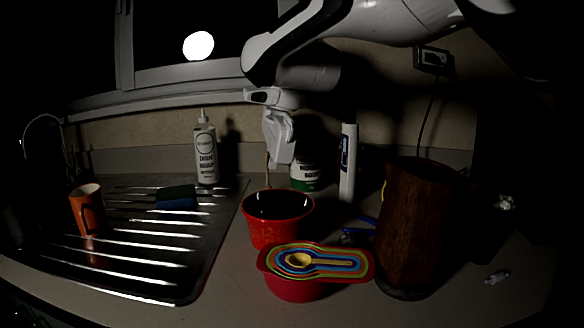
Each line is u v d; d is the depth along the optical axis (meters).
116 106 0.762
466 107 0.700
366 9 0.253
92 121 0.851
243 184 0.757
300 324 0.330
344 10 0.263
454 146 0.755
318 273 0.347
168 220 0.576
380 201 0.642
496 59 0.608
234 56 0.798
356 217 0.573
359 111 0.759
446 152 0.750
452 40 0.623
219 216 0.597
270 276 0.346
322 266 0.351
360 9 0.256
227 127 0.819
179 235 0.527
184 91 0.841
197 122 0.822
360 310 0.343
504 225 0.337
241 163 0.840
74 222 0.572
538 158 0.359
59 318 0.333
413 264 0.309
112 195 0.718
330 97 0.754
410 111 0.737
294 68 0.420
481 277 0.354
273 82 0.439
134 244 0.494
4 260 0.398
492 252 0.364
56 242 0.486
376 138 0.783
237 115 0.803
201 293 0.387
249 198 0.502
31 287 0.346
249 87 0.569
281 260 0.367
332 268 0.346
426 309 0.322
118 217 0.590
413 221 0.303
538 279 0.299
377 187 0.718
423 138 0.762
